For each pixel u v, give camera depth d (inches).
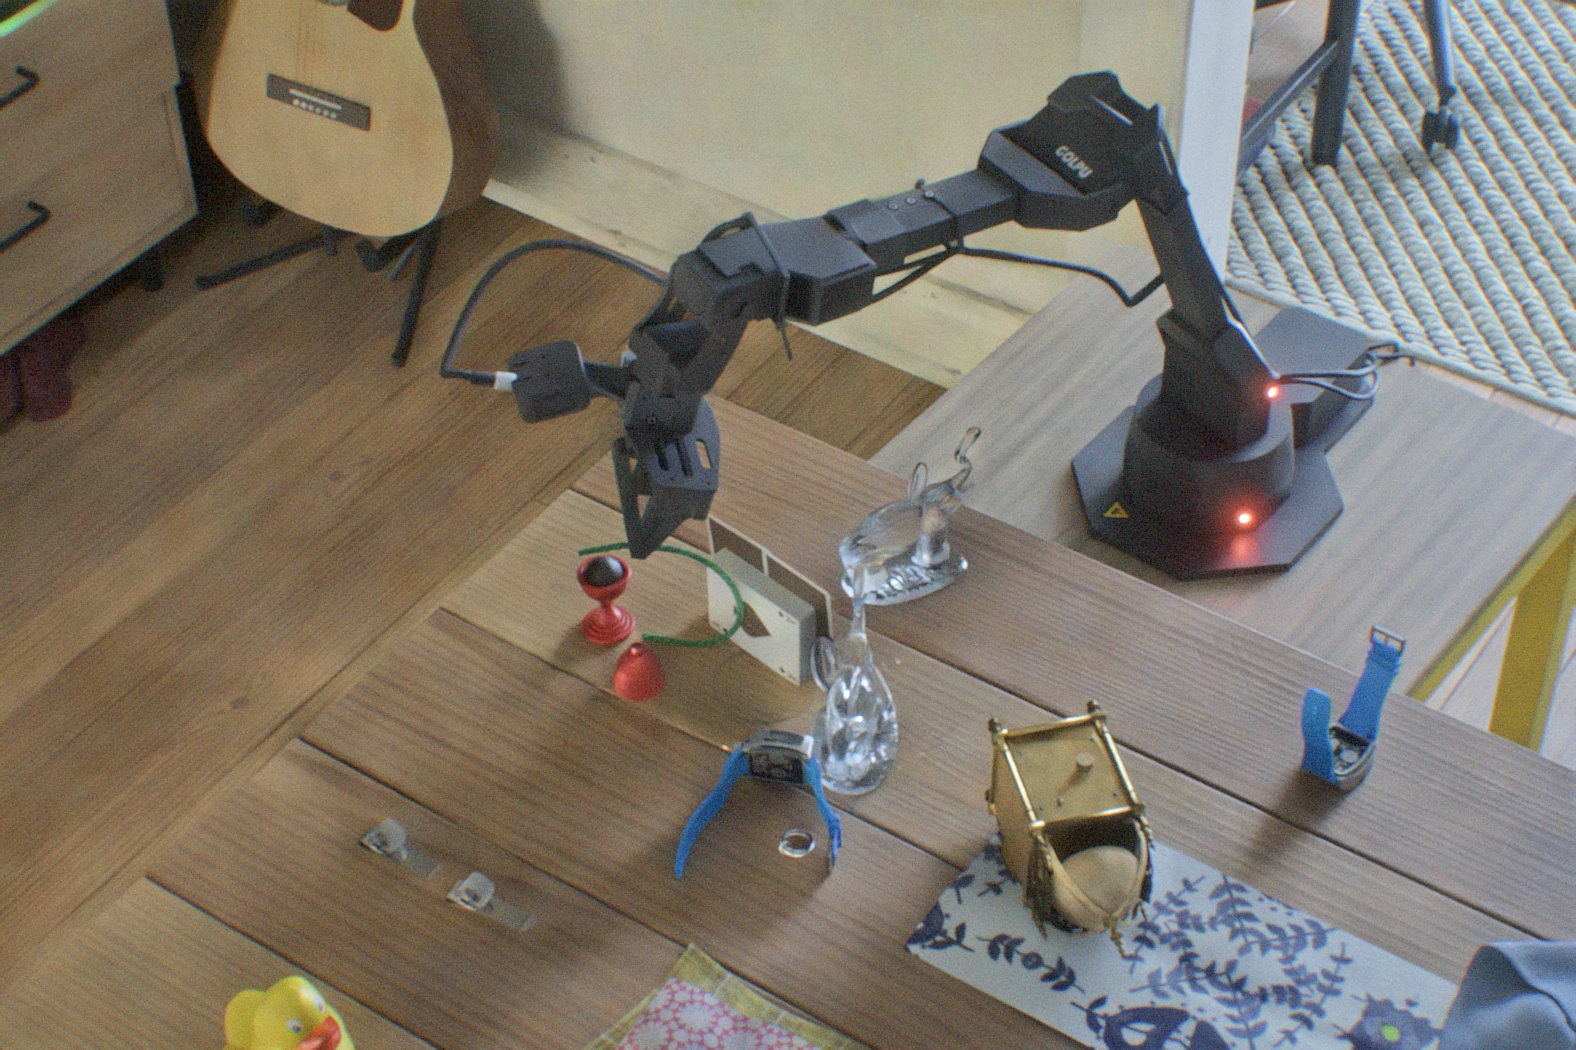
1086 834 68.98
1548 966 68.39
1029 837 68.52
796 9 125.08
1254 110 142.90
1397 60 151.42
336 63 129.20
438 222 140.35
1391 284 136.53
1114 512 88.29
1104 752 70.35
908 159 126.37
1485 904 70.44
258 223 134.86
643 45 132.11
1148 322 95.92
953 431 91.84
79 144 124.83
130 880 109.83
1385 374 93.70
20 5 131.18
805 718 75.50
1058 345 95.06
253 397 131.52
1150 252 120.11
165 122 131.12
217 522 125.13
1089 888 67.85
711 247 70.73
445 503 125.86
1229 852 71.82
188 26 150.36
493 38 137.99
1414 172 144.05
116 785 113.61
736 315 70.35
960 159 124.53
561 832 72.61
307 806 73.39
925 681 76.46
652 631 78.03
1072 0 115.78
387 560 123.16
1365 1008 67.97
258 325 135.50
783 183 131.97
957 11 119.71
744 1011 68.18
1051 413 92.45
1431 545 87.52
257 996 67.20
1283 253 138.63
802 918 70.40
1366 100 148.63
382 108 128.84
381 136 129.46
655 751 74.67
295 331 135.12
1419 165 143.93
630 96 134.65
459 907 70.81
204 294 137.36
